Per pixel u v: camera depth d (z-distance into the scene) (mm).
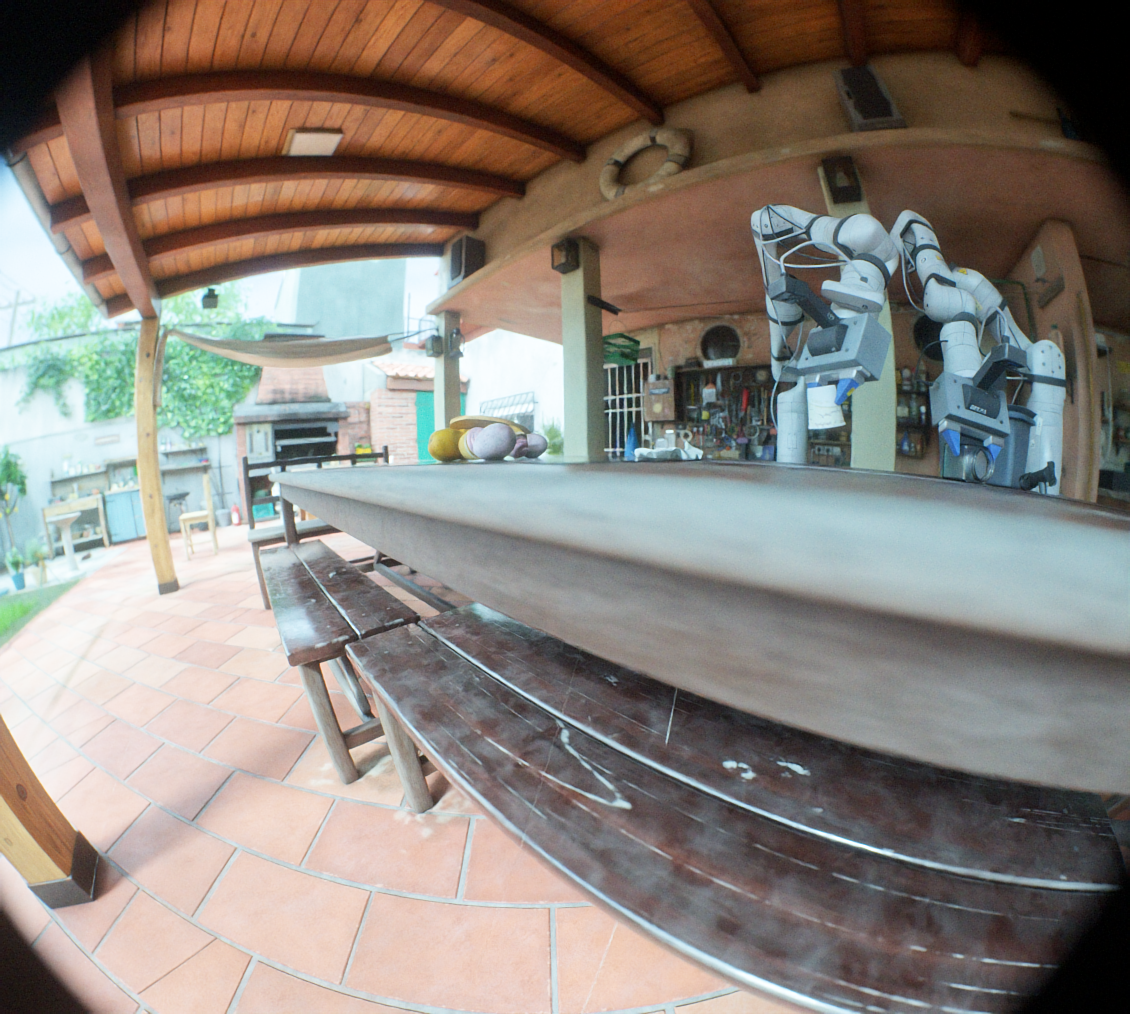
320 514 868
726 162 1110
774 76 852
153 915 202
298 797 662
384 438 6396
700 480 140
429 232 2742
